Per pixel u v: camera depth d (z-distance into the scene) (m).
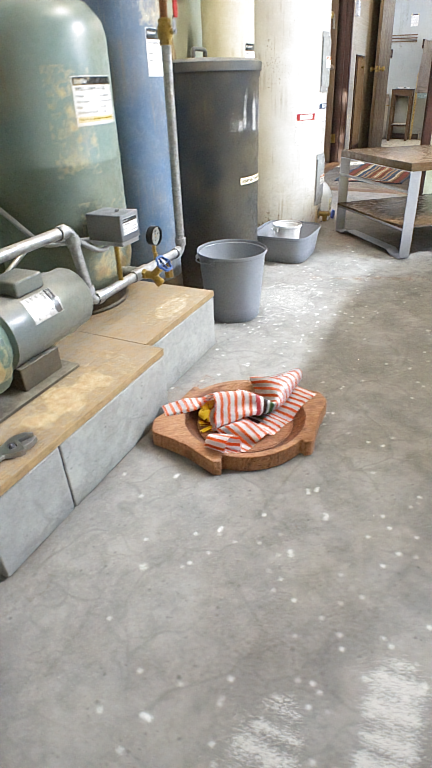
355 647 0.740
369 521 0.956
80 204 1.237
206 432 1.197
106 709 0.676
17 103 1.085
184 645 0.755
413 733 0.630
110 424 1.073
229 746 0.630
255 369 1.484
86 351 1.221
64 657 0.744
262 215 2.614
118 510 1.010
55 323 1.047
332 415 1.266
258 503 1.012
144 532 0.957
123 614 0.805
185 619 0.794
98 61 1.149
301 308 1.866
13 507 0.848
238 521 0.972
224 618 0.793
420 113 7.052
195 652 0.745
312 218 2.677
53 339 1.066
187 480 1.080
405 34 6.614
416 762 0.600
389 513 0.971
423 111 7.022
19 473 0.846
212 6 1.920
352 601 0.808
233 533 0.946
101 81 1.173
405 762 0.601
